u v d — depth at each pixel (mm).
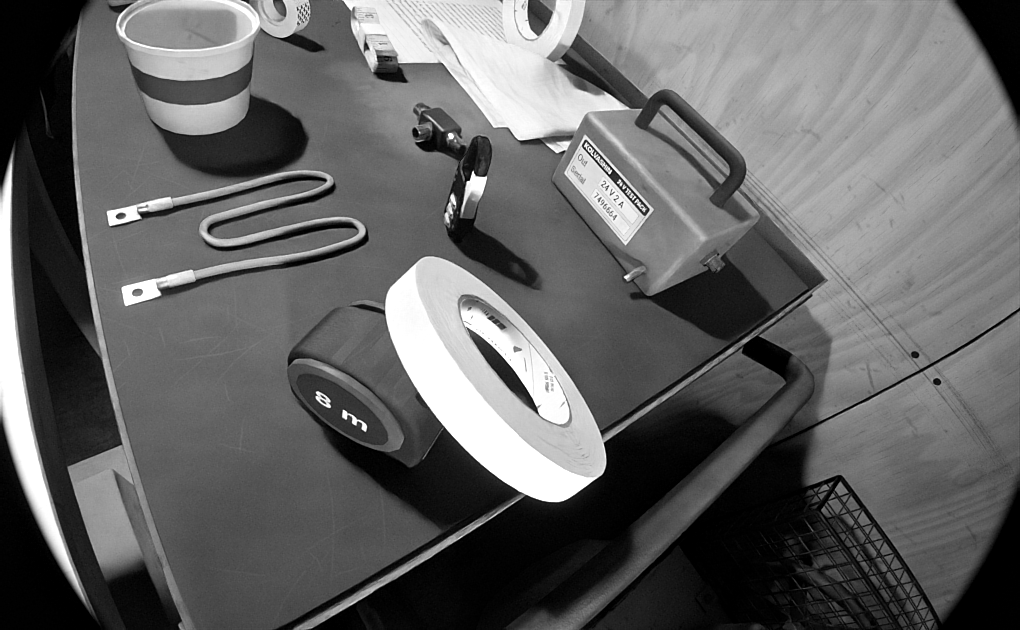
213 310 236
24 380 181
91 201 243
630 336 332
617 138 341
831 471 547
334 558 192
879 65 389
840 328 495
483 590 956
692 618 575
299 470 208
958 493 427
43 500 158
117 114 285
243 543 183
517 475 165
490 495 233
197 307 234
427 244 316
